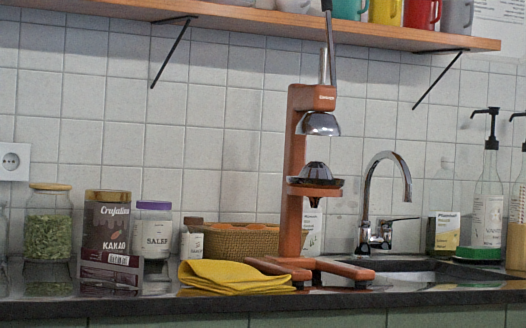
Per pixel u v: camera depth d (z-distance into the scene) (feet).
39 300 5.444
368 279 6.794
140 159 7.837
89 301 5.571
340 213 8.726
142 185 7.854
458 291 6.794
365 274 6.777
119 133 7.748
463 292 6.813
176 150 7.977
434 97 9.154
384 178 8.930
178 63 7.956
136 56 7.788
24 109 7.395
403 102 8.994
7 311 5.359
